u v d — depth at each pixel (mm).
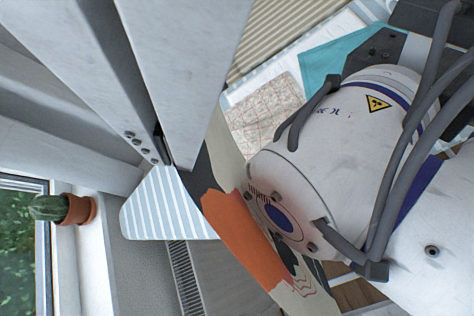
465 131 395
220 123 254
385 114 183
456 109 117
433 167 145
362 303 1116
